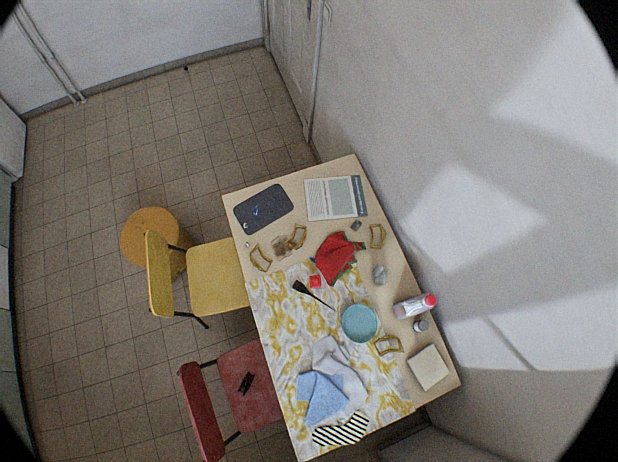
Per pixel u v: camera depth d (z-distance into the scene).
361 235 1.369
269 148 2.419
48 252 2.062
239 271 1.595
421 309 1.127
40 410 1.671
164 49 2.527
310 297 1.262
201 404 1.133
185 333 1.898
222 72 2.711
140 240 1.703
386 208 1.464
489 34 0.639
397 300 1.266
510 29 0.582
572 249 0.596
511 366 0.886
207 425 1.102
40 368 1.770
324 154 2.172
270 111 2.555
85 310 1.925
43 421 1.647
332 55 1.522
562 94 0.522
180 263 1.895
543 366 0.751
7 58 1.953
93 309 1.930
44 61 2.100
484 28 0.646
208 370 1.822
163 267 1.357
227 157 2.380
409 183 1.196
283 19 2.151
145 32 2.327
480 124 0.760
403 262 1.327
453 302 1.131
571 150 0.540
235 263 1.610
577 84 0.484
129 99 2.586
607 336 0.535
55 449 1.588
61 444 1.606
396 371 1.163
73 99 2.509
